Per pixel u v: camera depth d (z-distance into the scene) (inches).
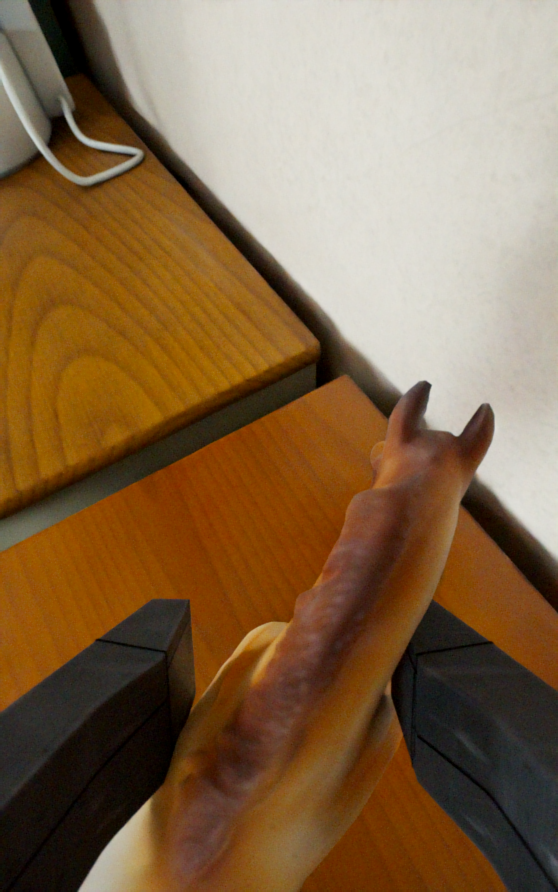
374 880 5.99
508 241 5.46
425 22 5.03
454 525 2.71
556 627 7.30
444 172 5.79
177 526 8.72
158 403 10.27
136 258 13.02
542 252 5.13
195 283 12.25
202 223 13.62
